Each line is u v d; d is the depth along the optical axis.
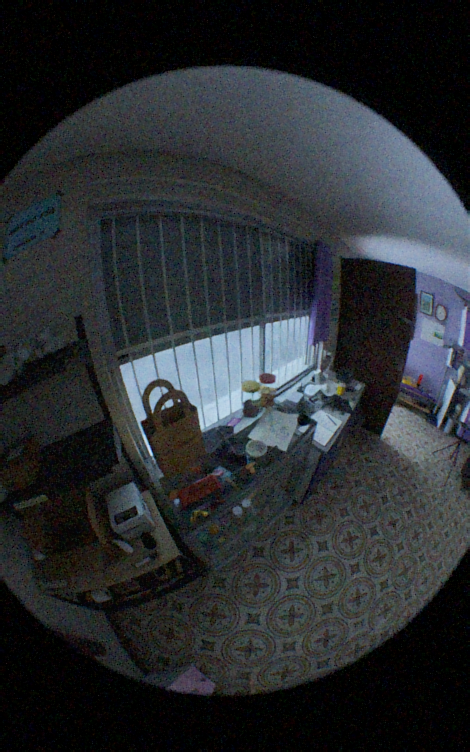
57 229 0.288
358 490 1.293
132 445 0.764
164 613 0.552
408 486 1.033
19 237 0.173
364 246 1.509
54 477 0.338
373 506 1.074
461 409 1.013
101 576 0.349
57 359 0.276
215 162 0.515
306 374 1.820
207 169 0.518
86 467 0.402
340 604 0.435
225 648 0.310
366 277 1.459
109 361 0.648
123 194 0.389
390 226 0.717
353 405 1.313
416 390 1.813
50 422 0.478
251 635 0.406
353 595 0.450
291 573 0.822
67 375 0.501
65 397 0.511
